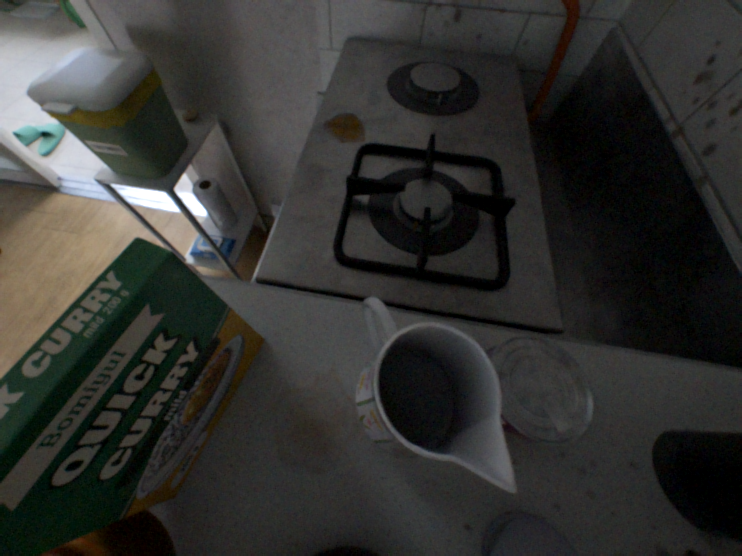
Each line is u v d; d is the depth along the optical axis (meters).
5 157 1.369
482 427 0.159
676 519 0.216
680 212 0.366
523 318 0.326
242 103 0.845
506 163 0.446
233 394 0.251
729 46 0.344
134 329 0.128
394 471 0.228
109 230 1.382
